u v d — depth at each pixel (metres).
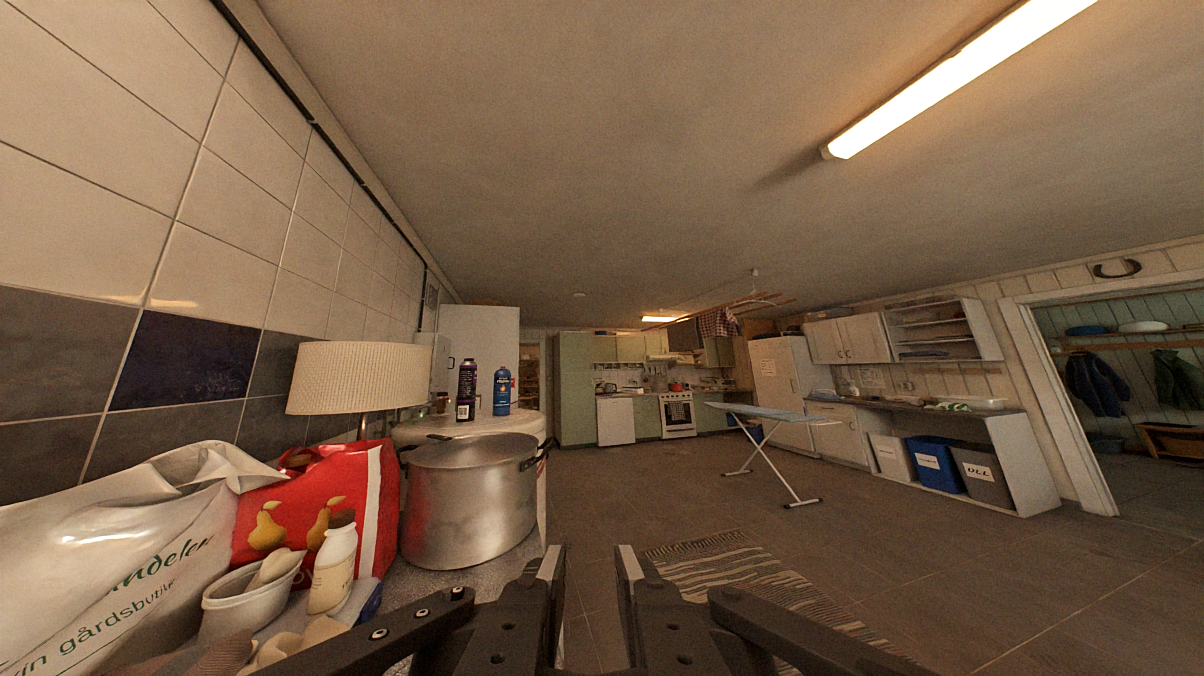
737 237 1.466
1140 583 1.244
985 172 1.001
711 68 0.632
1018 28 0.533
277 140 0.603
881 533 1.649
